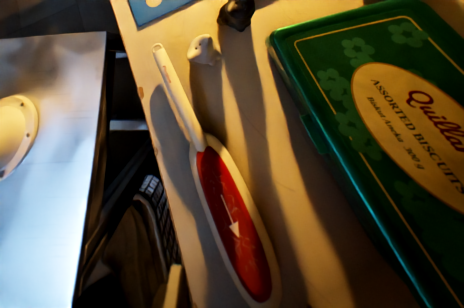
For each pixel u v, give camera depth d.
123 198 0.471
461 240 0.201
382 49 0.237
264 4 0.333
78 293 0.344
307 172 0.271
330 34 0.249
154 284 0.683
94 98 0.399
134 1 0.380
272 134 0.285
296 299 0.252
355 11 0.251
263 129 0.289
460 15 0.287
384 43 0.239
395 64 0.232
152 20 0.365
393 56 0.234
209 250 0.273
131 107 1.120
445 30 0.233
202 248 0.274
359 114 0.226
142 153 0.645
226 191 0.262
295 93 0.264
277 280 0.244
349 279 0.249
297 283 0.254
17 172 0.394
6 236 0.372
